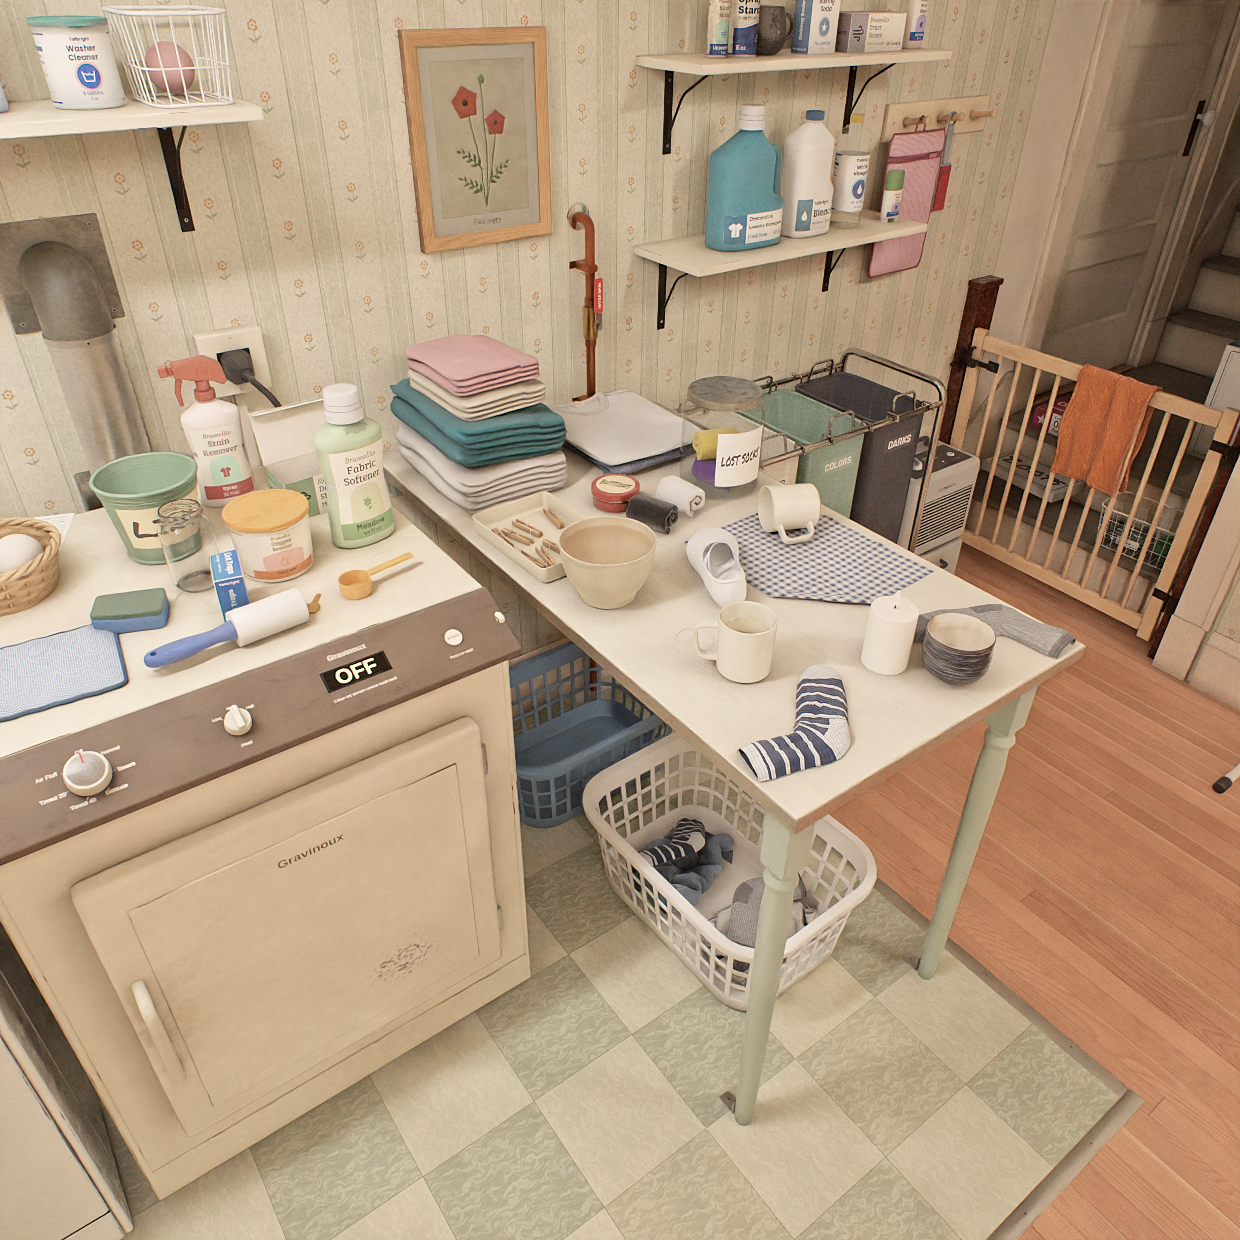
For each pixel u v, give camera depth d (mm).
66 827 1137
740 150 2059
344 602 1443
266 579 1477
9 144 1449
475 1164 1695
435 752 1441
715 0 1893
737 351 2568
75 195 1528
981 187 2853
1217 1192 1673
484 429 1767
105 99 1359
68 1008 1313
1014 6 2583
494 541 1724
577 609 1578
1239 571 2643
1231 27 3282
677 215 2244
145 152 1558
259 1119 1664
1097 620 3125
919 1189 1671
